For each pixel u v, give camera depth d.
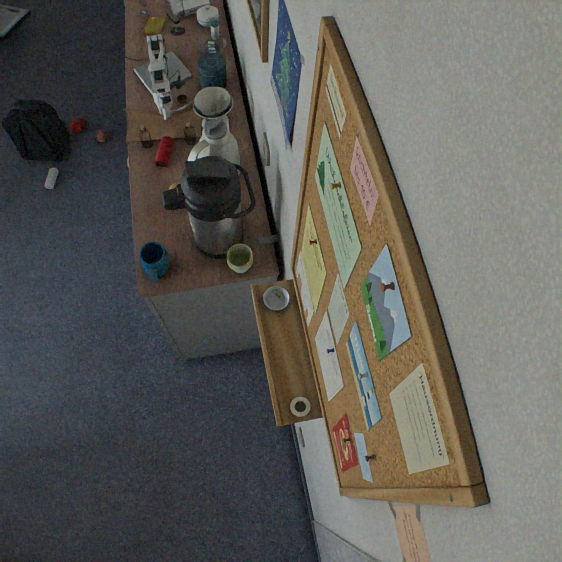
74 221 2.640
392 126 0.496
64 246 2.583
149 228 1.650
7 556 1.993
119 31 3.208
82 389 2.313
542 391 0.307
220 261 1.615
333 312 0.908
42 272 2.525
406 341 0.539
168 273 1.594
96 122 2.893
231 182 1.322
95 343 2.399
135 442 2.236
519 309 0.324
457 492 0.432
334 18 0.607
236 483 2.190
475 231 0.369
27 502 2.099
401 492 0.619
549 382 0.298
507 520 0.370
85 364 2.359
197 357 2.380
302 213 1.055
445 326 0.455
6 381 2.305
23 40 3.188
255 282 1.668
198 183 1.314
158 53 1.755
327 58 0.642
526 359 0.323
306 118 0.899
